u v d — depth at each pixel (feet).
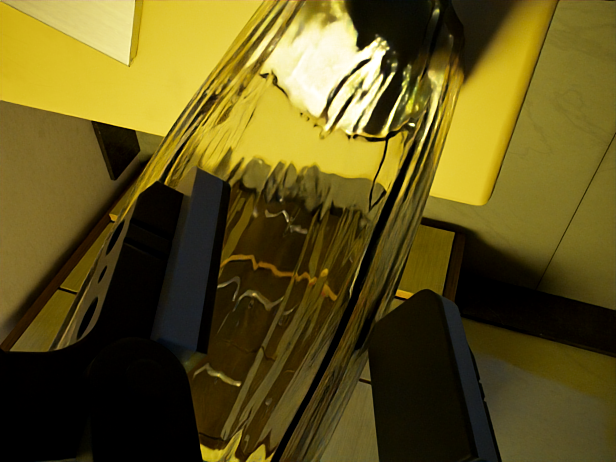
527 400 3.081
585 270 3.295
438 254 3.205
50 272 3.276
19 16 0.862
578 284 3.392
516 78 0.671
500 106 0.704
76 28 0.811
